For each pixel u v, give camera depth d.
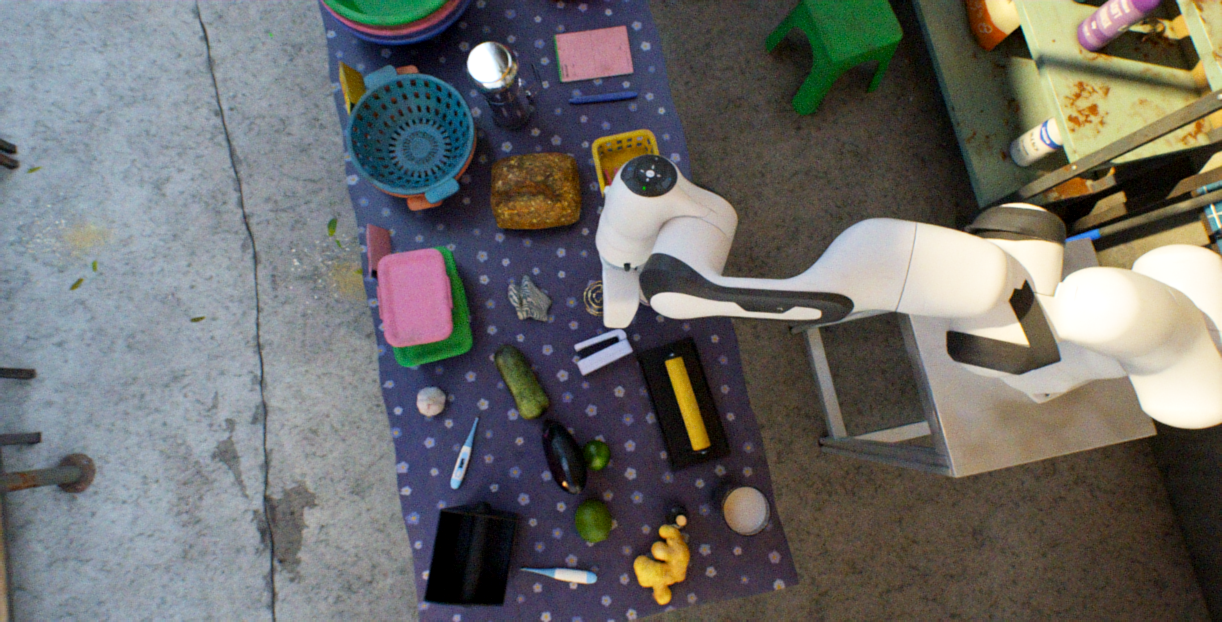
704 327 1.217
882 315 1.991
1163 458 1.896
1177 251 0.910
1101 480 1.916
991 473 1.918
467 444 1.170
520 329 1.214
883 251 0.759
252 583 1.859
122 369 1.955
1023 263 0.778
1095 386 1.244
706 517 1.162
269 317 1.982
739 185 2.056
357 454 1.918
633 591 1.141
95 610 1.846
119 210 2.034
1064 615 1.856
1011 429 1.230
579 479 1.082
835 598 1.860
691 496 1.168
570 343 1.211
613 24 1.315
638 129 1.279
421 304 1.084
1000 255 0.737
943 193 2.055
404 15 1.150
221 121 2.082
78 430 1.926
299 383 1.950
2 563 1.721
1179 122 1.270
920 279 0.746
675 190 0.820
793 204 2.047
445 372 1.201
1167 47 1.574
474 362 1.204
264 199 2.041
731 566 1.149
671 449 1.172
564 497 1.166
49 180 2.048
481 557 1.051
